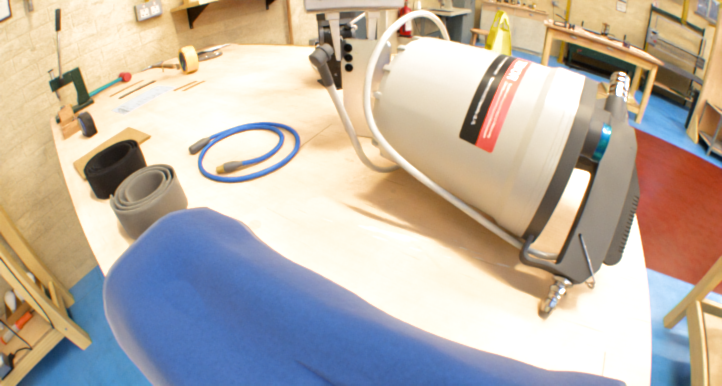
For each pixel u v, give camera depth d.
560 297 0.223
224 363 0.169
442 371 0.147
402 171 0.425
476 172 0.258
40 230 0.881
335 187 0.399
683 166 1.853
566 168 0.198
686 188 1.581
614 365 0.169
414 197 0.379
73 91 0.920
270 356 0.177
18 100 0.669
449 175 0.285
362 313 0.198
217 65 1.015
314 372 0.166
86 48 0.907
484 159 0.247
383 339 0.169
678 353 0.657
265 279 0.208
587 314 0.220
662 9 3.090
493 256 0.295
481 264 0.288
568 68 4.370
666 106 3.341
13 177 0.716
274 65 0.924
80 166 0.458
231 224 0.286
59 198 0.969
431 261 0.296
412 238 0.323
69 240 1.045
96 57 0.971
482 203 0.278
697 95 2.292
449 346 0.182
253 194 0.390
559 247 0.295
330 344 0.172
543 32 4.562
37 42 0.669
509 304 0.246
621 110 0.247
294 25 2.056
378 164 0.440
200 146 0.485
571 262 0.222
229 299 0.202
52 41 0.737
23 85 0.673
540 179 0.212
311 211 0.362
